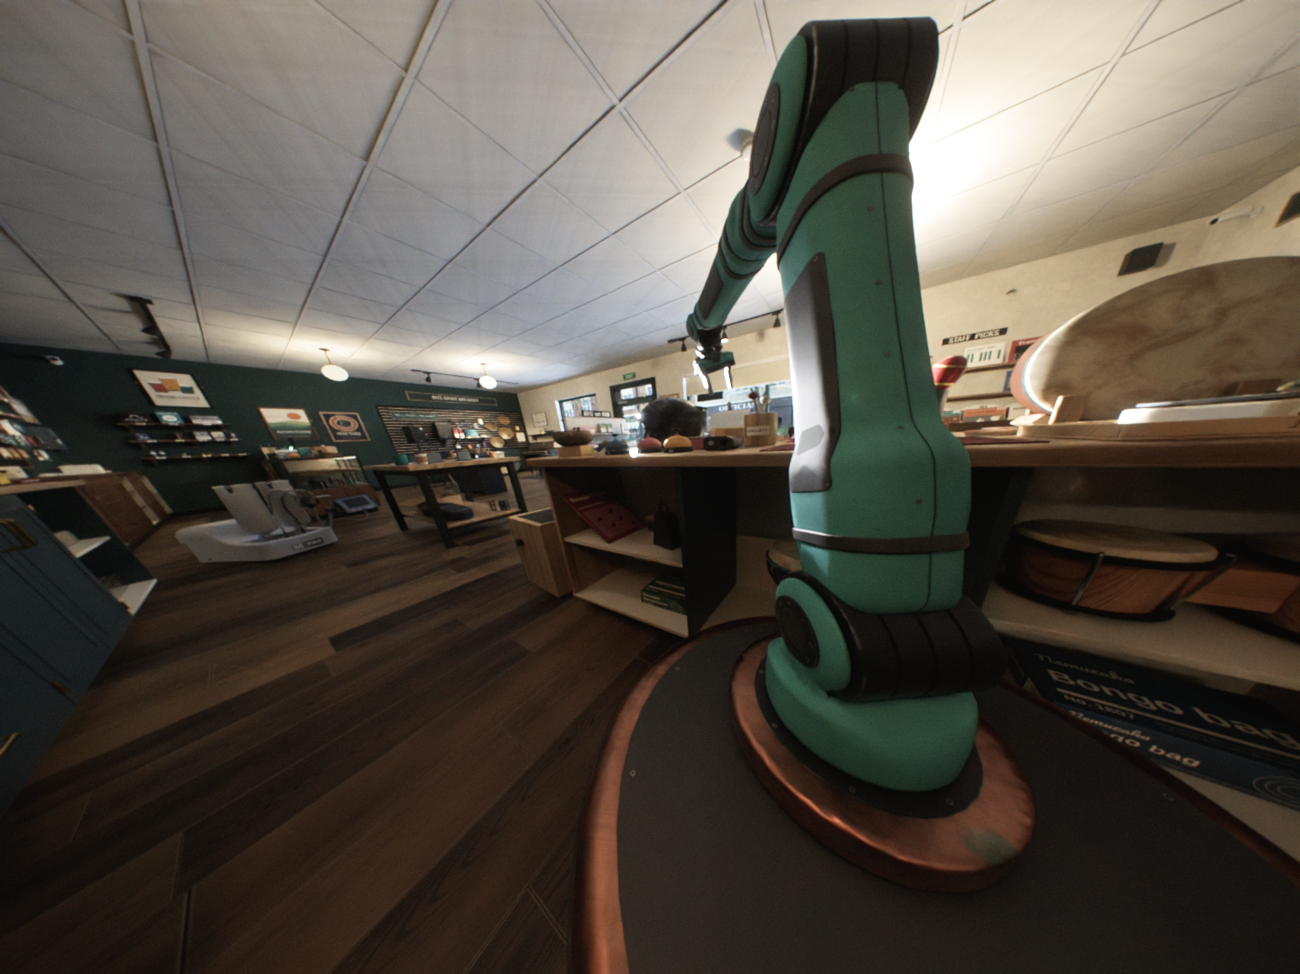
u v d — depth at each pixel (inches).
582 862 9.51
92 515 57.29
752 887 8.59
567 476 41.72
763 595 42.17
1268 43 49.23
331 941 16.16
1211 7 44.34
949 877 7.87
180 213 68.82
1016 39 46.69
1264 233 80.01
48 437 128.31
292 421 194.93
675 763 12.00
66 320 113.12
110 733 29.96
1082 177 74.76
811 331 9.55
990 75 51.37
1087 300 109.87
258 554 77.64
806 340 9.88
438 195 68.44
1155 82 54.05
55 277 88.20
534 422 320.58
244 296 104.43
